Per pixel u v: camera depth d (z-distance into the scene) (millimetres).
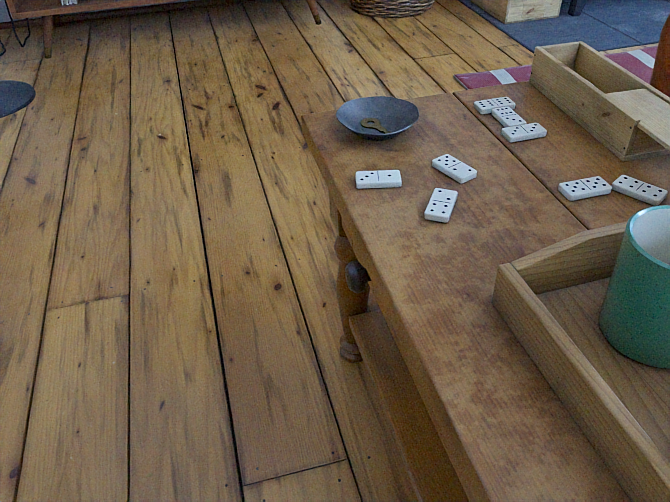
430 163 672
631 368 428
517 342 463
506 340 465
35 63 2077
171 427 908
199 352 1023
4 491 836
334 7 2437
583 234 471
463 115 759
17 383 984
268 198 1379
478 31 2166
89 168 1513
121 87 1894
